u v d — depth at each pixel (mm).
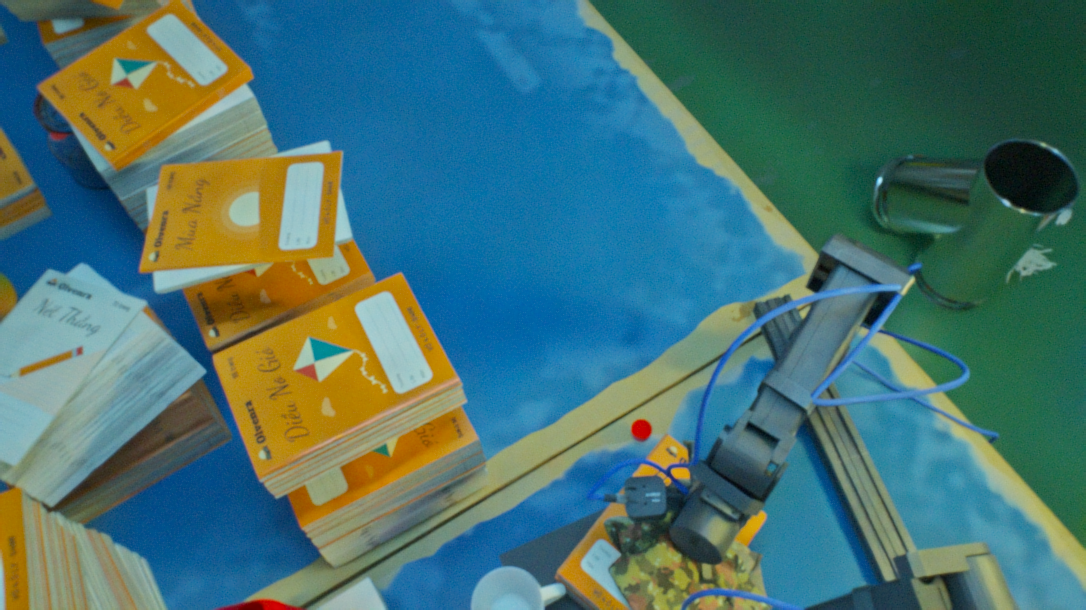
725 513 909
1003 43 2753
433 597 1197
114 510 1252
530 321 1404
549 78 1655
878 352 1382
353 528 1129
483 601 1136
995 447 2107
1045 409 2156
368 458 1113
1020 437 2120
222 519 1247
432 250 1468
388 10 1739
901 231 2291
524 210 1508
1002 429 2130
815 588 1207
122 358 1080
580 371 1362
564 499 1264
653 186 1535
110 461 1165
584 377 1357
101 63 1272
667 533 1127
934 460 1297
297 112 1610
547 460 1302
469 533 1240
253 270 1245
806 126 2584
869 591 815
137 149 1236
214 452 1294
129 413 1105
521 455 1297
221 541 1232
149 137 1237
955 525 1250
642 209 1511
